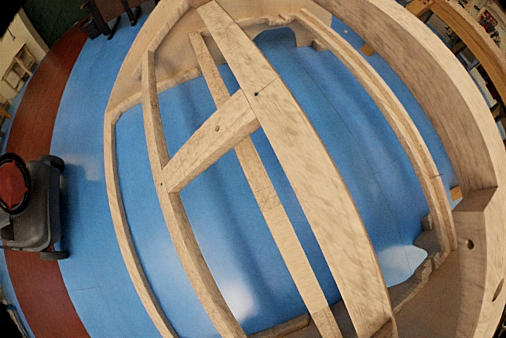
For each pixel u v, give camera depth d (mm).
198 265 278
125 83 518
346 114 641
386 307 116
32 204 247
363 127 629
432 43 65
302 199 171
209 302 257
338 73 710
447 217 305
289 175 178
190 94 640
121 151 561
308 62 719
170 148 571
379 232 515
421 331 144
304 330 373
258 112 196
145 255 464
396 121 394
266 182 332
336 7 121
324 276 472
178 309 418
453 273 211
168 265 462
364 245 137
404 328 187
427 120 681
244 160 343
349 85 692
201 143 249
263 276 470
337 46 472
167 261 465
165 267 459
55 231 322
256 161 343
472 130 58
